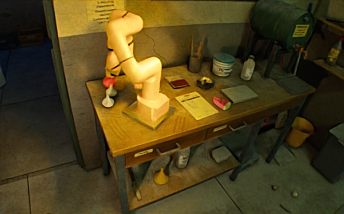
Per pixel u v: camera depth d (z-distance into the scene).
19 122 2.126
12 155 1.805
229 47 1.737
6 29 3.426
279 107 1.493
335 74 1.777
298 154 2.215
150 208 1.623
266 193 1.819
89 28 1.153
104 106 1.150
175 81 1.387
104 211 1.555
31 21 3.568
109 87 1.264
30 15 3.503
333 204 1.765
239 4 1.529
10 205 1.460
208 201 1.719
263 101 1.349
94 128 1.575
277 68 1.750
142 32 1.320
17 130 2.039
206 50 1.644
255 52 1.922
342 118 1.983
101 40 1.228
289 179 1.954
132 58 0.877
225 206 1.697
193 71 1.522
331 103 2.057
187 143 1.202
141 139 1.002
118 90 1.274
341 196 1.835
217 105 1.259
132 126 1.060
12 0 3.226
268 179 1.937
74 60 1.218
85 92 1.373
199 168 1.664
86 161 1.729
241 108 1.267
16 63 3.018
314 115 2.253
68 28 1.099
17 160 1.774
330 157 1.900
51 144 1.970
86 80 1.328
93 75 1.332
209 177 1.609
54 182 1.675
